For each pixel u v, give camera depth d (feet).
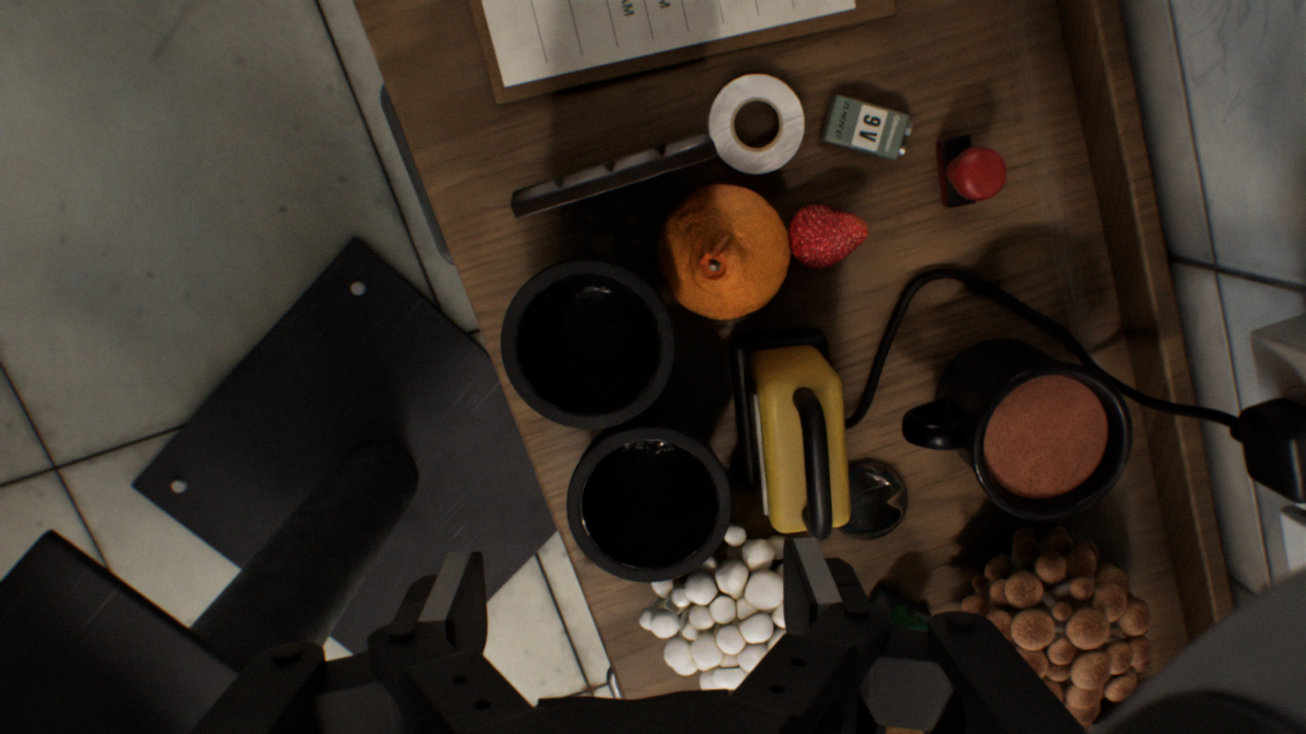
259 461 4.998
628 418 1.780
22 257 4.701
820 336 2.029
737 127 1.970
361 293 4.802
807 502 1.710
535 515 5.192
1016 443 1.855
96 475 4.987
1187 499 2.092
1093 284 2.112
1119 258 2.043
